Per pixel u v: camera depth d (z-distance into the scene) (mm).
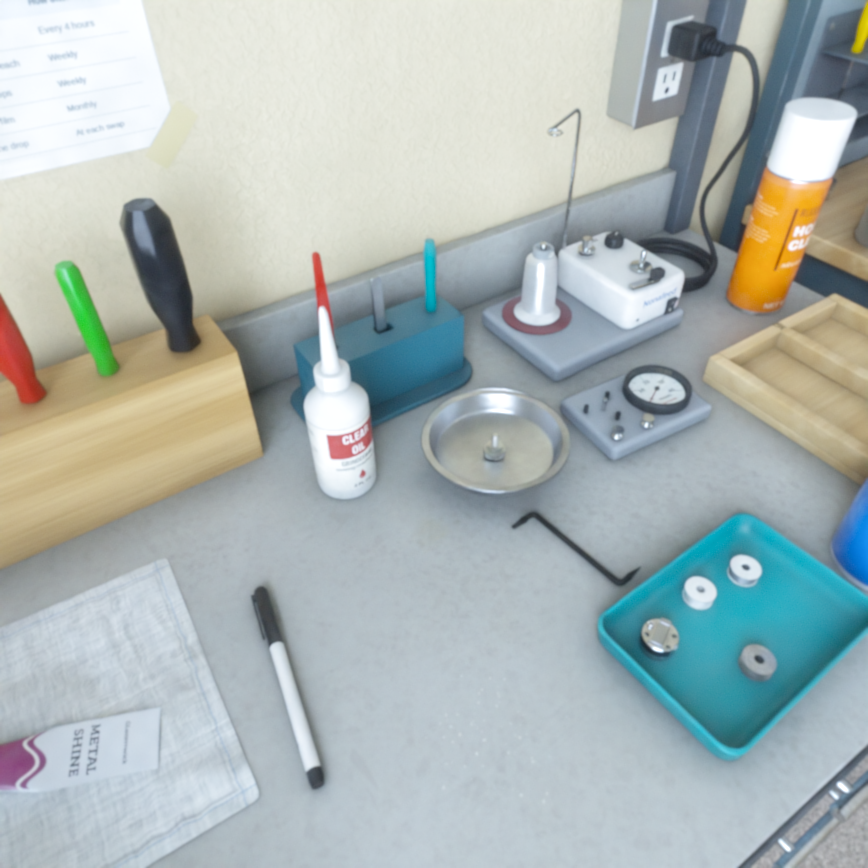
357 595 497
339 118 576
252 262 606
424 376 648
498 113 661
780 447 598
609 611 463
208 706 439
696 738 416
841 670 453
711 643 463
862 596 470
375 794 402
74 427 484
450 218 700
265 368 651
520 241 742
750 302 731
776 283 710
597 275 687
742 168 885
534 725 429
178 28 477
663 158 829
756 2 769
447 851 380
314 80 547
